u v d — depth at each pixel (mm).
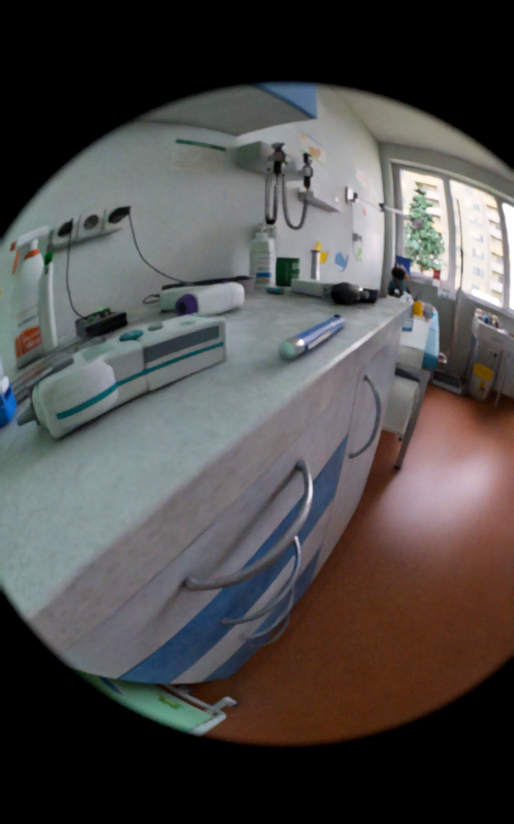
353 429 419
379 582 799
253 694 378
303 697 370
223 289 307
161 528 84
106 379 113
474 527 942
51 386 88
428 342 1034
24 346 213
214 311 306
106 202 279
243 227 696
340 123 713
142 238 434
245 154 471
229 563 185
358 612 695
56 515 62
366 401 449
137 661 91
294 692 394
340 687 400
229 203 594
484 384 1986
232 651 296
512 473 1215
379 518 1074
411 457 1421
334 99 444
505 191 771
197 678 205
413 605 677
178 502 89
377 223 1867
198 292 278
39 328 234
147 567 79
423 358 904
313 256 741
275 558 162
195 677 197
